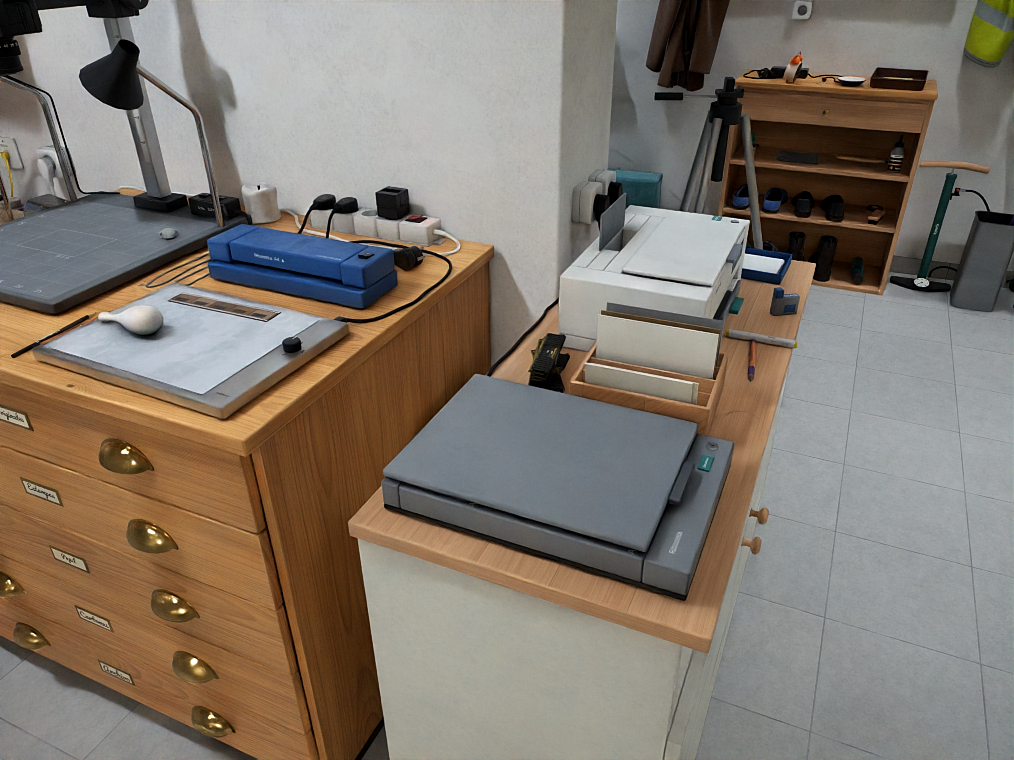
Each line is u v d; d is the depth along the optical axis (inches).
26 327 48.18
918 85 117.05
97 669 60.81
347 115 60.51
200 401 38.98
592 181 61.38
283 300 51.35
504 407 40.99
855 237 142.01
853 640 69.69
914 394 105.64
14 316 49.56
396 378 50.92
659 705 34.57
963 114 126.26
